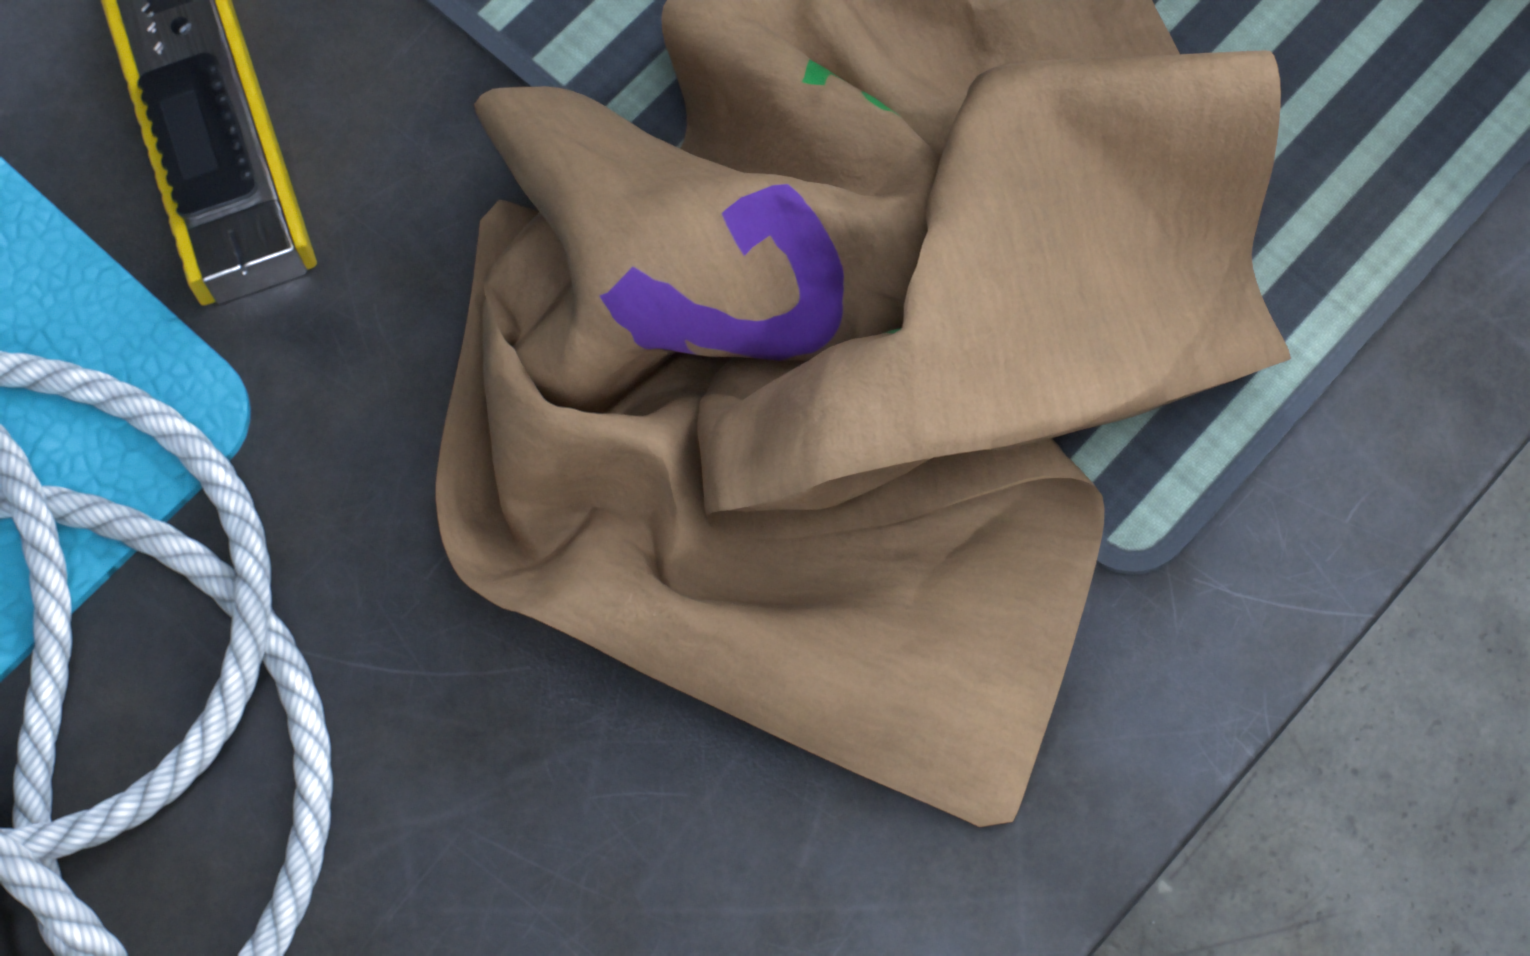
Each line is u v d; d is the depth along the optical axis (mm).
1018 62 723
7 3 730
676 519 648
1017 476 667
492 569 657
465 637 669
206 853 648
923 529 678
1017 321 633
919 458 618
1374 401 697
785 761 659
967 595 662
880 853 652
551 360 645
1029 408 632
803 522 664
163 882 645
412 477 683
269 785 654
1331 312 702
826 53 701
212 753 644
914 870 650
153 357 689
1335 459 691
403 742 659
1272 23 733
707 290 641
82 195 710
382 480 683
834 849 652
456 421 669
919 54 720
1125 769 660
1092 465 686
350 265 704
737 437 633
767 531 660
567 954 641
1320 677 670
